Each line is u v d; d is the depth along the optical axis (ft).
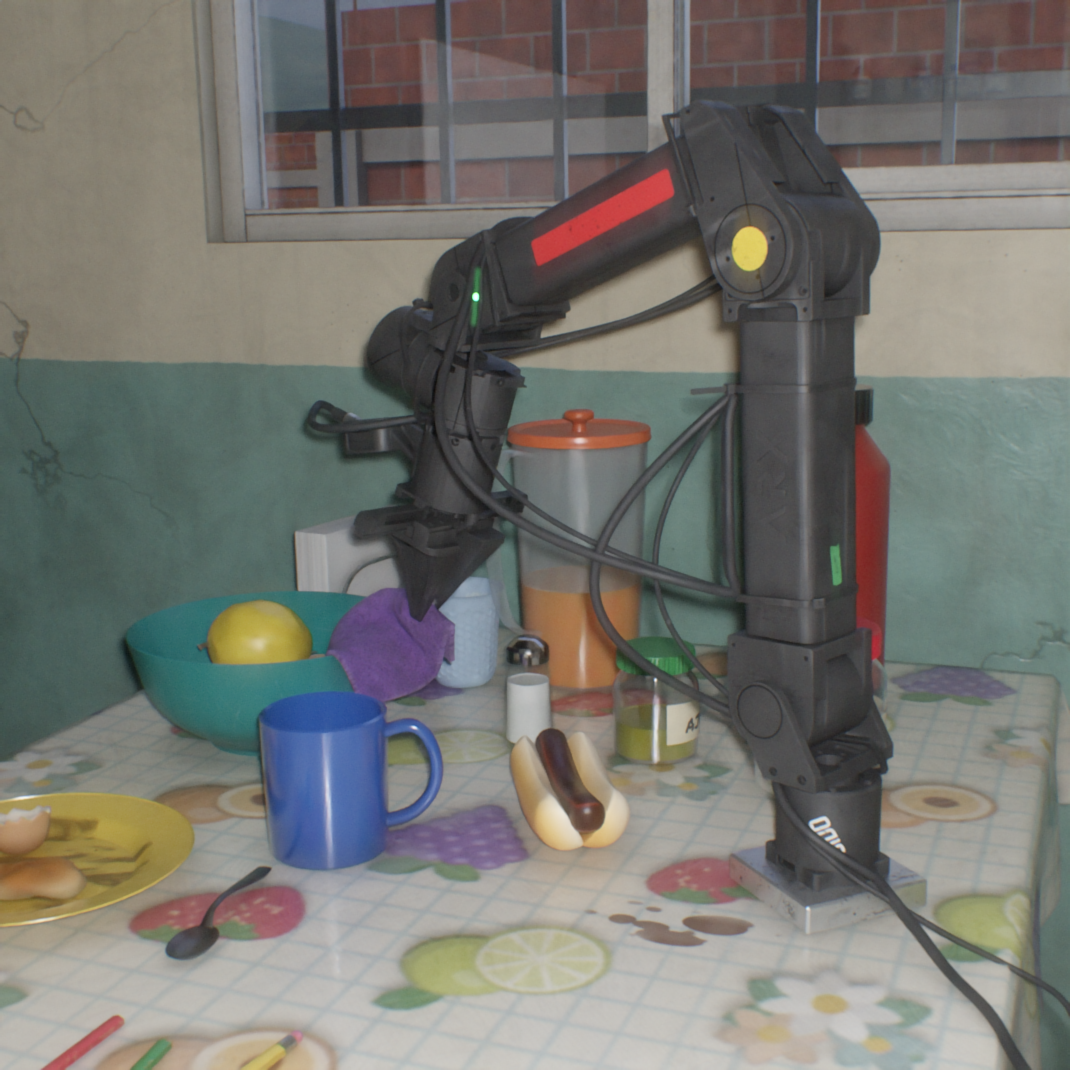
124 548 5.636
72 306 5.505
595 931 2.771
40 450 5.696
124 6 5.174
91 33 5.248
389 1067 2.333
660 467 2.781
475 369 3.320
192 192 5.226
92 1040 2.395
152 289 5.367
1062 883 4.548
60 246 5.473
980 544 4.437
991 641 4.482
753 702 2.786
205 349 5.329
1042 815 3.394
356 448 3.598
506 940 2.743
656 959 2.660
